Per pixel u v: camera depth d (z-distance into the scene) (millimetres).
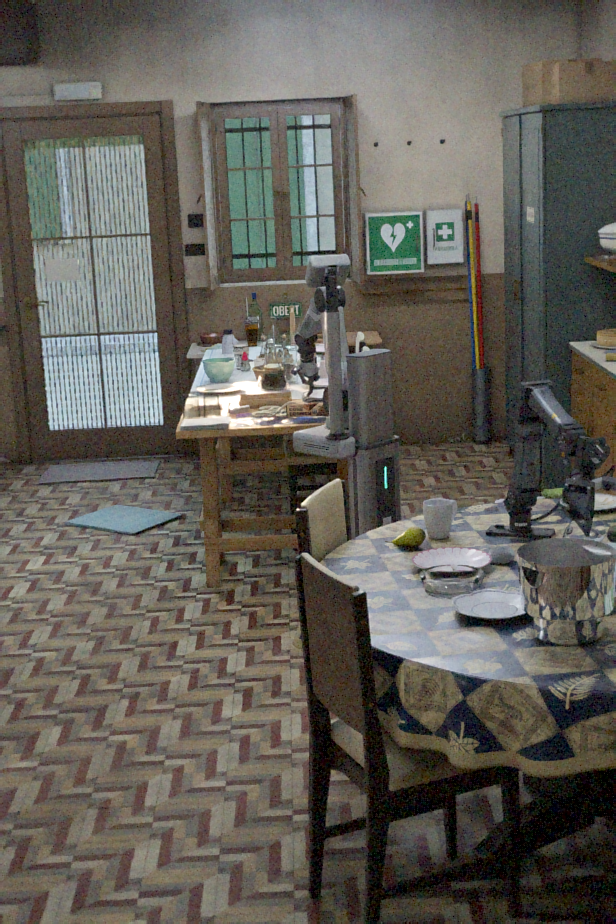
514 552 3633
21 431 8377
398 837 3656
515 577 3424
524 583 2951
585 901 3308
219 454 7262
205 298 8225
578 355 6511
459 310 8273
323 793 3329
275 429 5461
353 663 2978
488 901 3327
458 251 8061
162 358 8304
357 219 7729
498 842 3438
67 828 3790
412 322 8285
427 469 7789
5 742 4373
